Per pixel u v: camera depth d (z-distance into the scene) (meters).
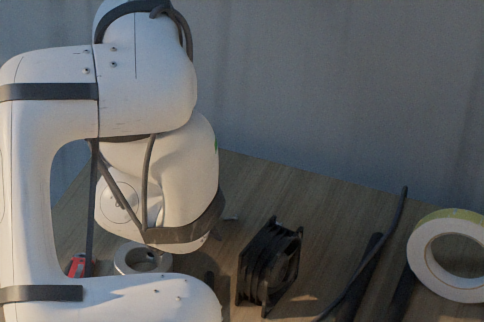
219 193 1.173
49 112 0.957
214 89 1.556
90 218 1.017
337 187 1.448
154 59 0.962
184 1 1.490
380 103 1.445
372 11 1.369
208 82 1.554
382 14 1.365
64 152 1.763
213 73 1.540
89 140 1.132
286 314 1.289
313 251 1.363
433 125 1.427
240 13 1.461
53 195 1.833
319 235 1.383
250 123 1.563
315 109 1.499
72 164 1.771
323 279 1.327
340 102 1.473
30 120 0.952
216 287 1.327
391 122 1.455
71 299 0.924
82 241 1.398
